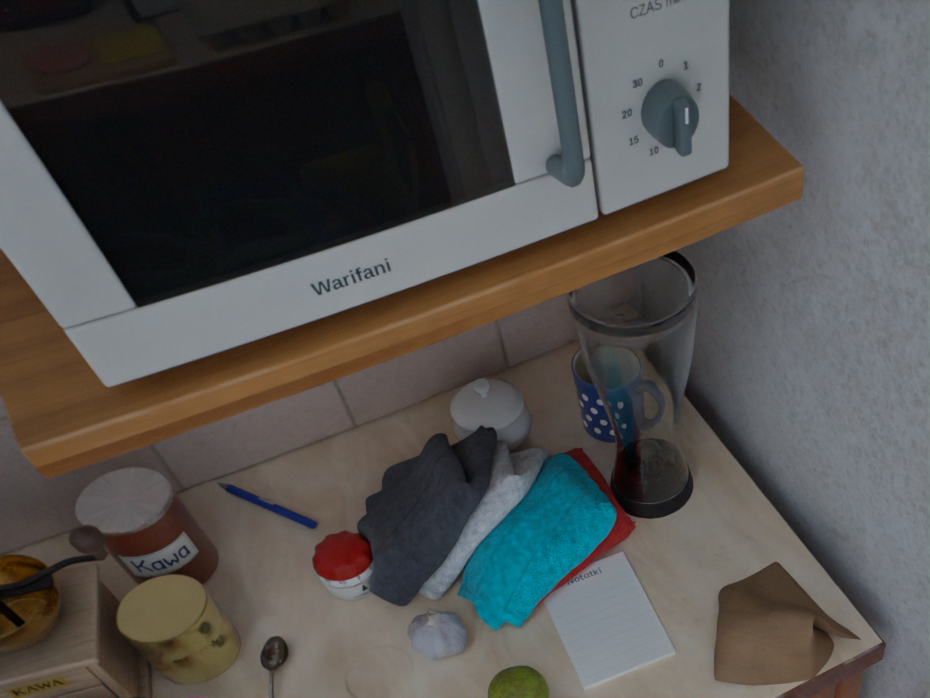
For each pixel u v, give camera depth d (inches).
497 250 29.09
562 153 26.34
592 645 42.90
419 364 49.65
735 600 42.40
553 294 30.58
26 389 27.55
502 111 26.39
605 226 30.76
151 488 42.66
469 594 43.89
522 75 25.99
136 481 42.89
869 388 37.31
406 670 42.83
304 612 44.64
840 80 31.42
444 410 51.09
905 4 27.76
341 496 48.21
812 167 34.62
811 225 36.16
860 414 38.71
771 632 40.71
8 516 45.56
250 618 44.57
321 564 43.26
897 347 34.55
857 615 43.54
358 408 49.80
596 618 43.64
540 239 29.55
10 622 39.69
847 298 36.05
